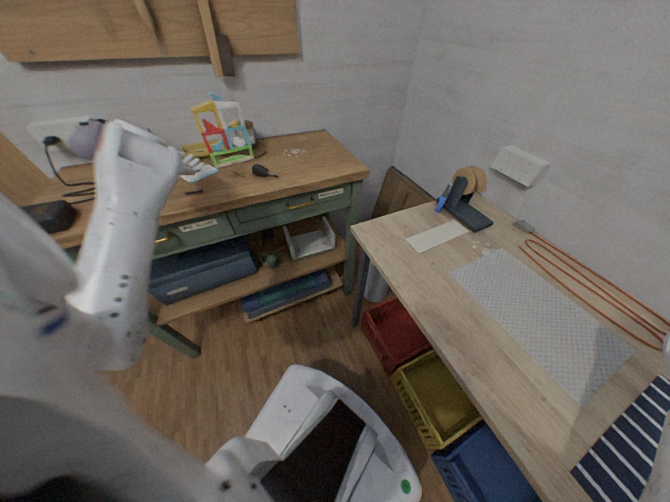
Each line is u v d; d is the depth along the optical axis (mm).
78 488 65
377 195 1550
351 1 792
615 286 613
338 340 1252
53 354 79
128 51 634
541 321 540
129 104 726
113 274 313
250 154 806
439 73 930
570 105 606
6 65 577
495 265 659
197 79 757
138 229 341
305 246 1178
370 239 719
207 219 675
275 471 329
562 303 577
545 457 371
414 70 1041
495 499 846
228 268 963
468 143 909
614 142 554
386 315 1356
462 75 847
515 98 716
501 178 832
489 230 767
